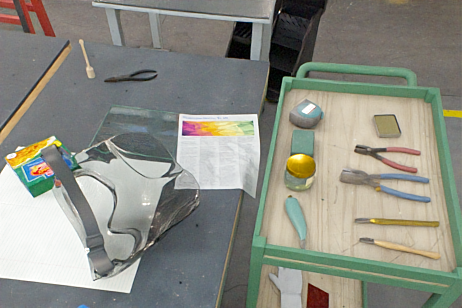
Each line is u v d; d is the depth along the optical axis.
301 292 1.590
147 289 0.825
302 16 2.500
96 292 0.823
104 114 1.163
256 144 1.083
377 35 2.987
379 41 2.941
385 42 2.931
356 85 1.194
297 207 0.934
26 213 0.949
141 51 1.353
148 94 1.217
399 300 1.743
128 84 1.248
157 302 0.807
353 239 0.904
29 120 1.148
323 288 1.599
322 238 0.906
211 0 1.654
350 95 1.212
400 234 0.910
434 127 1.114
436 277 0.821
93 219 0.855
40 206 0.961
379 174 0.999
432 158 1.049
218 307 0.877
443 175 0.999
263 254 0.881
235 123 1.132
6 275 0.851
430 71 2.711
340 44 2.937
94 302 0.810
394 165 1.025
